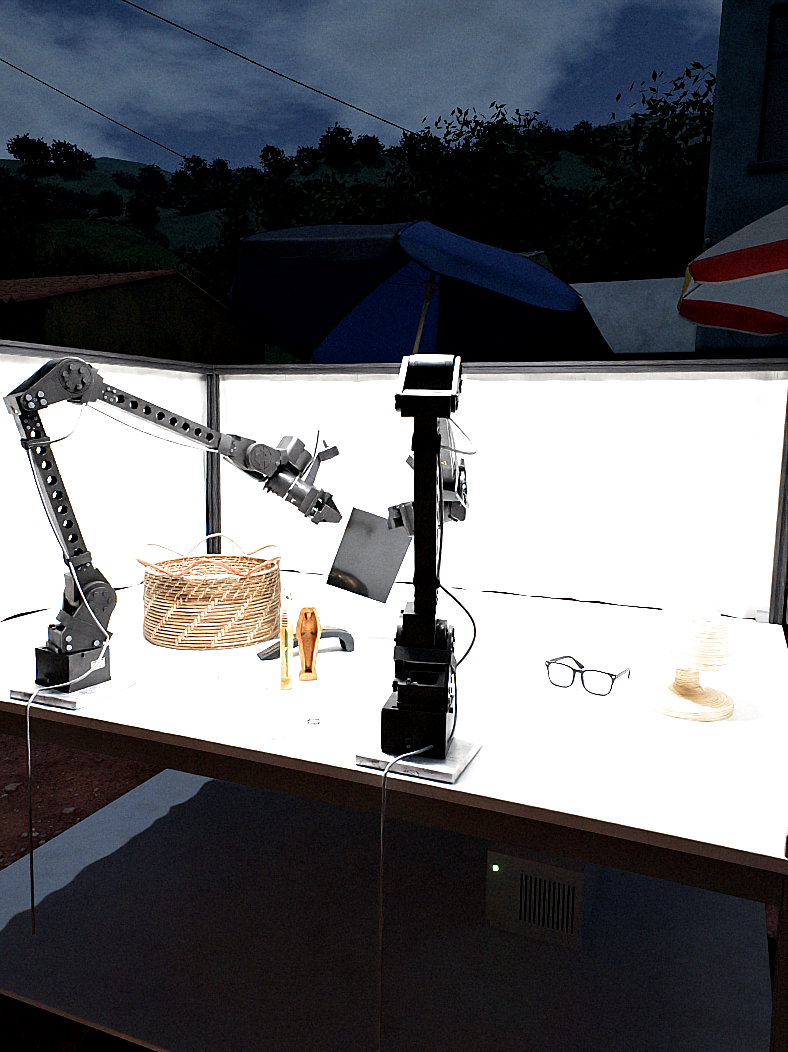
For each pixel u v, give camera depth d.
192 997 1.566
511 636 1.889
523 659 1.709
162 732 1.293
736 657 1.758
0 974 1.627
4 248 18.273
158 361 2.357
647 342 7.438
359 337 4.370
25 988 1.589
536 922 1.747
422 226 3.007
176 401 2.516
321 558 2.587
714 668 1.374
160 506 2.481
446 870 2.007
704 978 1.649
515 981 1.623
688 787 1.129
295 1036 1.473
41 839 2.585
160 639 1.758
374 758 1.164
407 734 1.174
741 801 1.092
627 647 1.817
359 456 2.510
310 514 1.682
